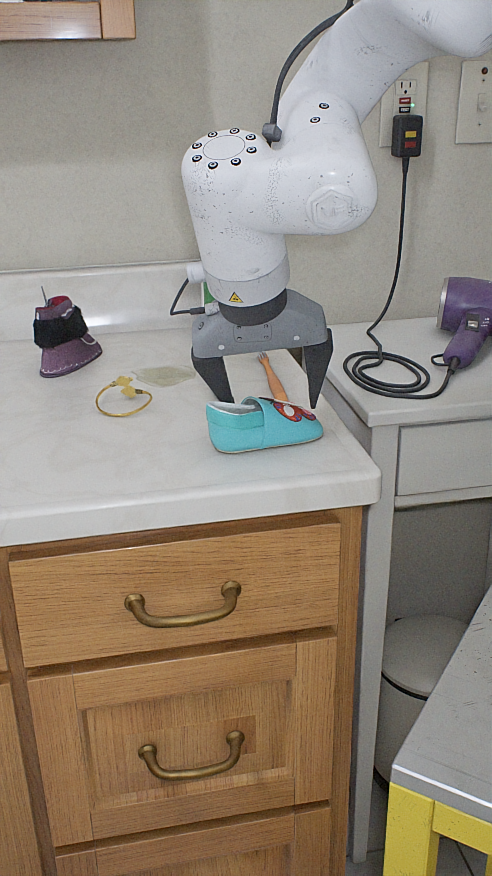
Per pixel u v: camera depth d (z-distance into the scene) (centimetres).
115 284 122.0
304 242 127.3
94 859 95.0
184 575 81.9
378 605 113.9
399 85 119.8
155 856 96.8
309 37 65.3
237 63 115.2
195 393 101.0
